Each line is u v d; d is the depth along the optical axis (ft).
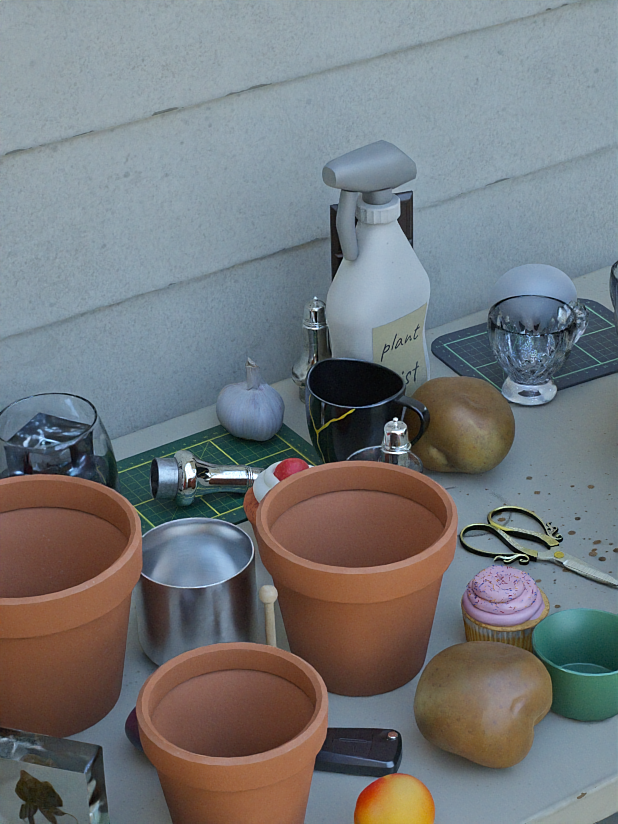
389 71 5.475
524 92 5.780
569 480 5.122
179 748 3.747
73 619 4.058
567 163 6.018
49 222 5.054
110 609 4.117
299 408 5.475
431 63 5.546
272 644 4.205
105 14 4.886
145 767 4.205
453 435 5.005
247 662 4.023
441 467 5.102
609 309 5.925
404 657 4.348
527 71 5.755
